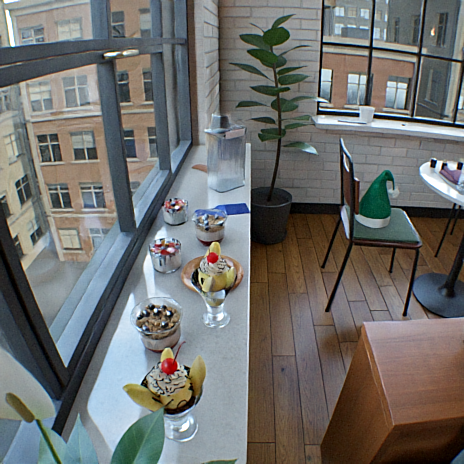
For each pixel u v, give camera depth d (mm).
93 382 583
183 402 441
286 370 1552
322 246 2449
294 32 2165
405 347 741
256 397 1429
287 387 1470
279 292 2033
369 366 750
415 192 2732
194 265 869
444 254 2334
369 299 1956
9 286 402
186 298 788
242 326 712
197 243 987
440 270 2170
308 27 2140
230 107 2467
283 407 1381
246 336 688
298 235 2580
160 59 1112
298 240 2520
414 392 633
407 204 2785
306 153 2618
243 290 811
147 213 1035
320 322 1814
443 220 2782
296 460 1168
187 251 953
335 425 986
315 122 2301
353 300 1955
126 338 680
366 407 737
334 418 1007
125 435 287
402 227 1730
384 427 617
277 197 2497
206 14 1547
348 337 1712
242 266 892
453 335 758
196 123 1756
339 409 962
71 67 519
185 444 488
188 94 1646
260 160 2673
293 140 2572
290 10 2086
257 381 1503
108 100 743
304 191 2783
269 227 2399
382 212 1692
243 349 659
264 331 1769
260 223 2393
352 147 2574
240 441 494
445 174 1605
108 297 735
